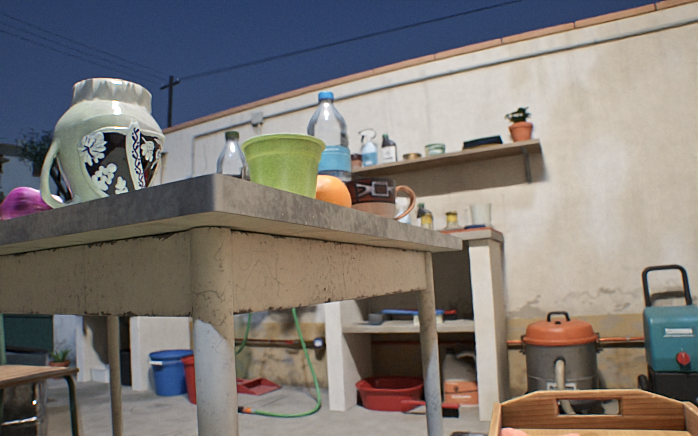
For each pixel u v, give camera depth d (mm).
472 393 2182
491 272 2023
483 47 2522
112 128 452
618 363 2079
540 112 2361
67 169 459
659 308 1854
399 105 2747
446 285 2521
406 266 717
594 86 2241
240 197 286
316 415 2225
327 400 2511
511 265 2368
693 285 1962
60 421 2163
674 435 522
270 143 464
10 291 471
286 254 422
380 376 2514
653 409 549
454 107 2587
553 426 592
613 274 2131
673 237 2019
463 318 2366
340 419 2139
